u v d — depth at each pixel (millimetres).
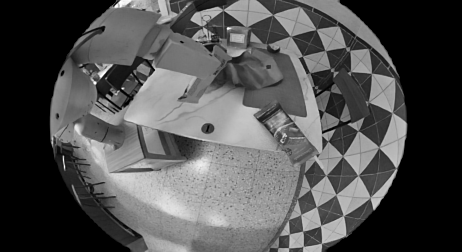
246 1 254
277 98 324
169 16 373
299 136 226
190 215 674
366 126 267
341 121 503
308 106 316
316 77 724
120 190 680
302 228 324
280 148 260
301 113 302
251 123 289
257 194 789
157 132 778
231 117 297
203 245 441
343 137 460
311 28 314
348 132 420
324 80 704
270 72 329
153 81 368
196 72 147
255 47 477
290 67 404
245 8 316
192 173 876
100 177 677
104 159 829
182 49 98
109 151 362
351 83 331
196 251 344
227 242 491
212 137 273
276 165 903
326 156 583
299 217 470
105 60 51
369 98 236
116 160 347
